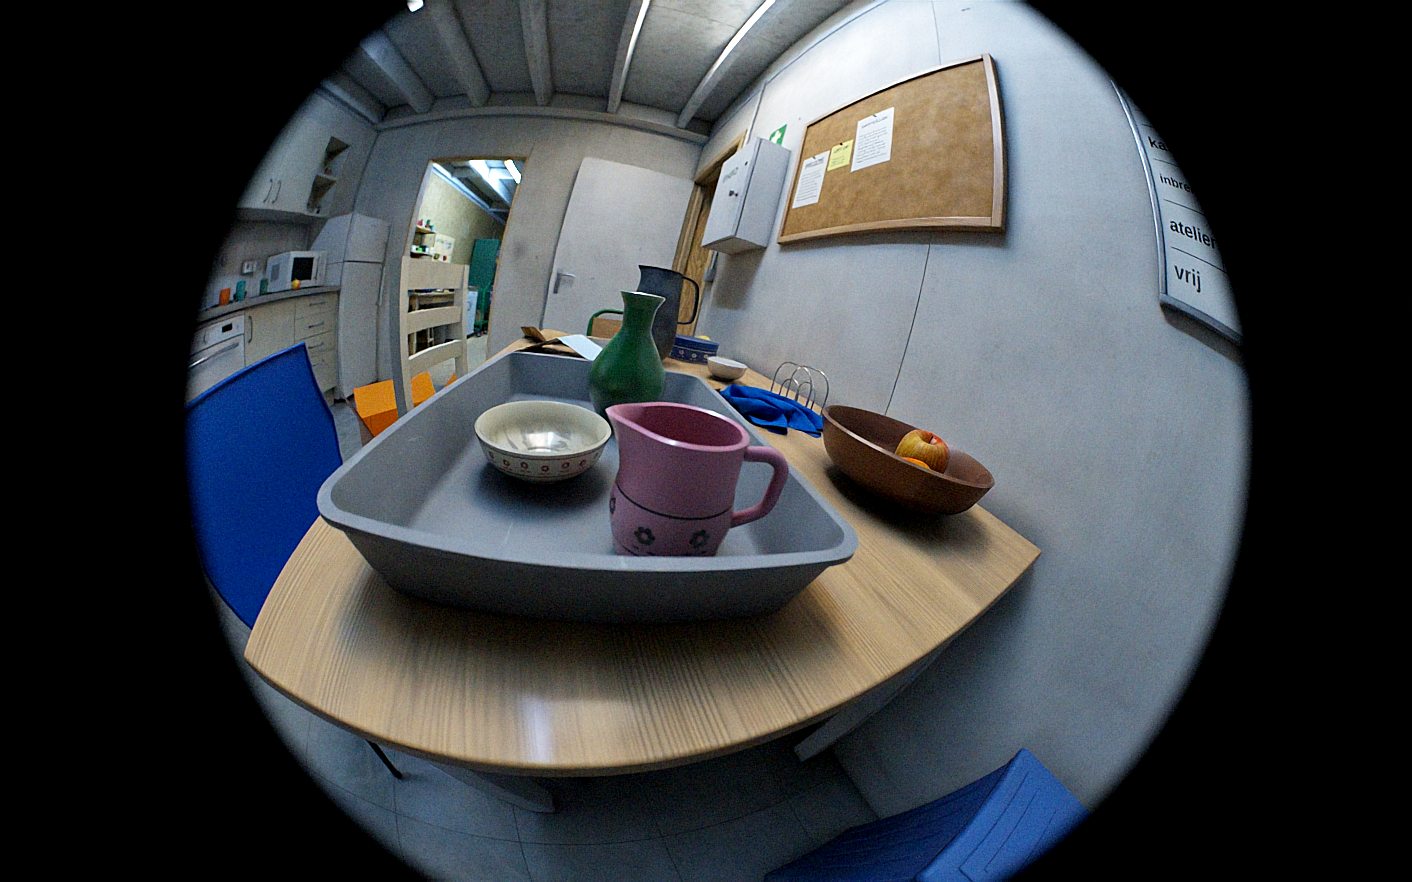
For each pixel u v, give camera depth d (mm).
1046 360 320
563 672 109
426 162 1317
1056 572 273
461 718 67
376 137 852
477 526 166
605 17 655
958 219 416
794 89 911
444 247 3346
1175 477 110
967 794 167
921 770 334
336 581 80
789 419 569
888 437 471
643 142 1991
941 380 510
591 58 1057
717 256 1575
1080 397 268
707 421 201
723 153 1640
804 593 194
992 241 378
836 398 773
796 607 181
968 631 385
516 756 64
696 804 403
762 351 1110
